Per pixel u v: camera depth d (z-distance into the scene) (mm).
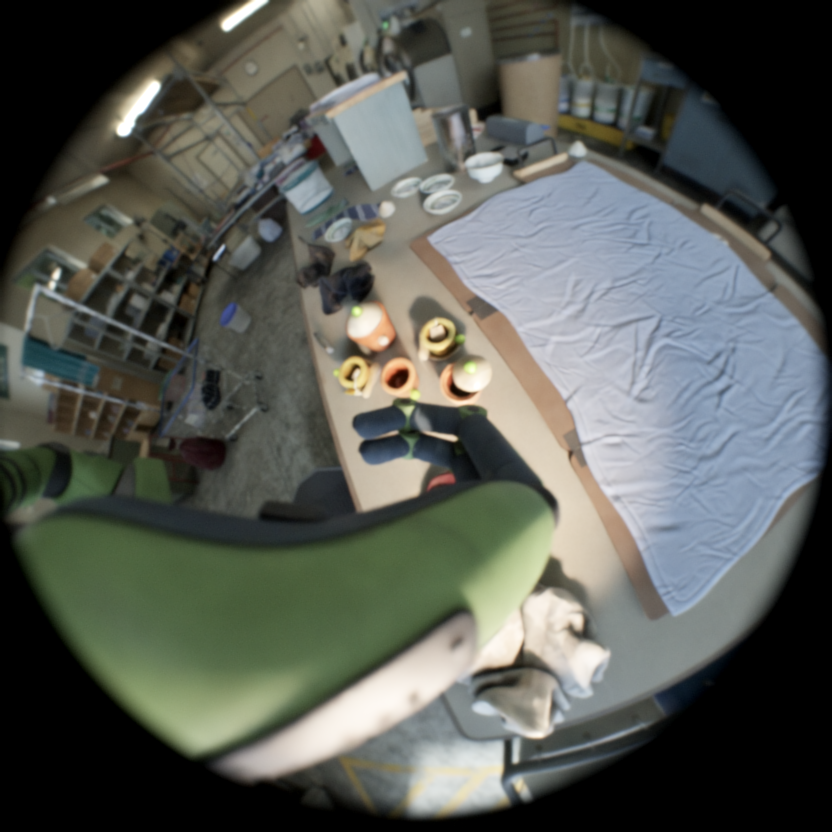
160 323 3060
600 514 207
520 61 839
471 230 404
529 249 343
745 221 657
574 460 238
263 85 2795
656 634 132
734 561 113
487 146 514
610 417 232
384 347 386
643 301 246
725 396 168
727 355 175
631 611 156
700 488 160
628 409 225
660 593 144
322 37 2306
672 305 225
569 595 172
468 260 382
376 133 475
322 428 1475
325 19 1975
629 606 160
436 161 571
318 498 1036
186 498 1972
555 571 211
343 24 2164
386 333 358
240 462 1723
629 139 1047
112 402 2122
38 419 1600
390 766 569
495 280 350
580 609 157
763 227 558
